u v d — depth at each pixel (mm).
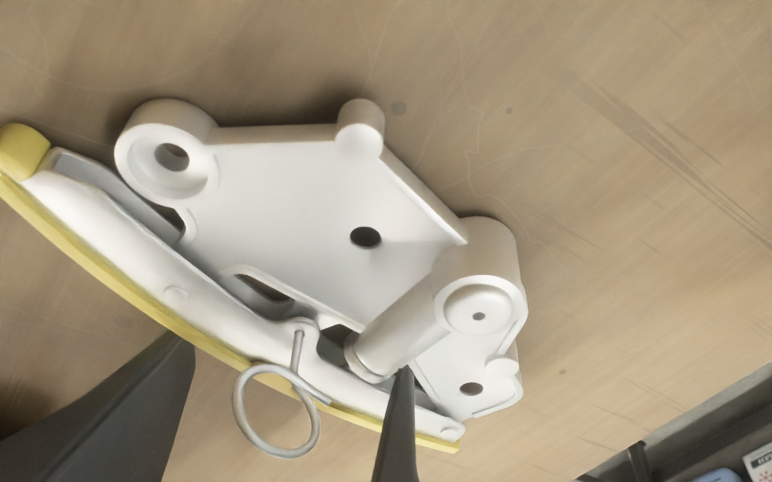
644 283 134
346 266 118
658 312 141
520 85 102
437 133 107
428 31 95
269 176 103
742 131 110
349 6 92
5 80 97
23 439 100
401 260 117
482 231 114
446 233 111
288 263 117
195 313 123
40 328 136
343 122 95
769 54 100
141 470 124
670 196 119
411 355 128
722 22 96
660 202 120
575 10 94
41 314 133
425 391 147
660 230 124
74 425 104
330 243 114
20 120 102
